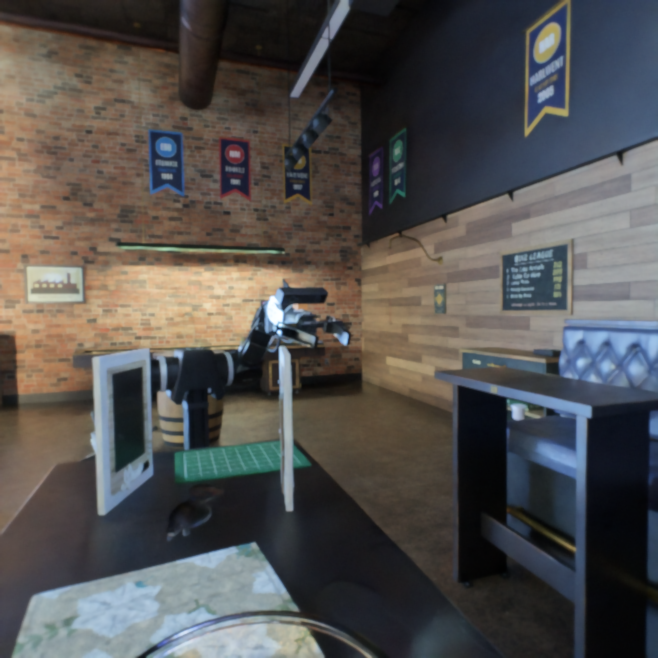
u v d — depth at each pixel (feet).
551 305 13.926
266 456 2.903
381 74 24.817
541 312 14.262
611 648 5.103
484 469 7.317
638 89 11.275
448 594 6.959
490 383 6.050
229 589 1.507
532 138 14.610
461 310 18.351
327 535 1.888
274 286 26.241
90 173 22.893
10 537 1.907
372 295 26.536
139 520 2.047
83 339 23.037
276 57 24.725
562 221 13.493
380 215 25.393
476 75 17.180
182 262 24.508
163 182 23.963
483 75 16.799
